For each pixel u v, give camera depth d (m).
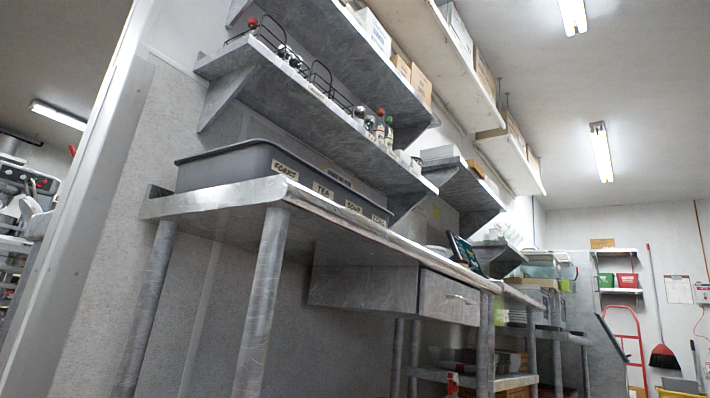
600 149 3.519
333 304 1.162
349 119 1.222
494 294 1.462
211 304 1.014
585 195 4.701
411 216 2.009
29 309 0.771
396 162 1.456
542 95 2.931
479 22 2.326
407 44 2.022
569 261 3.253
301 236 0.838
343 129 1.256
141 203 0.894
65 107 4.020
